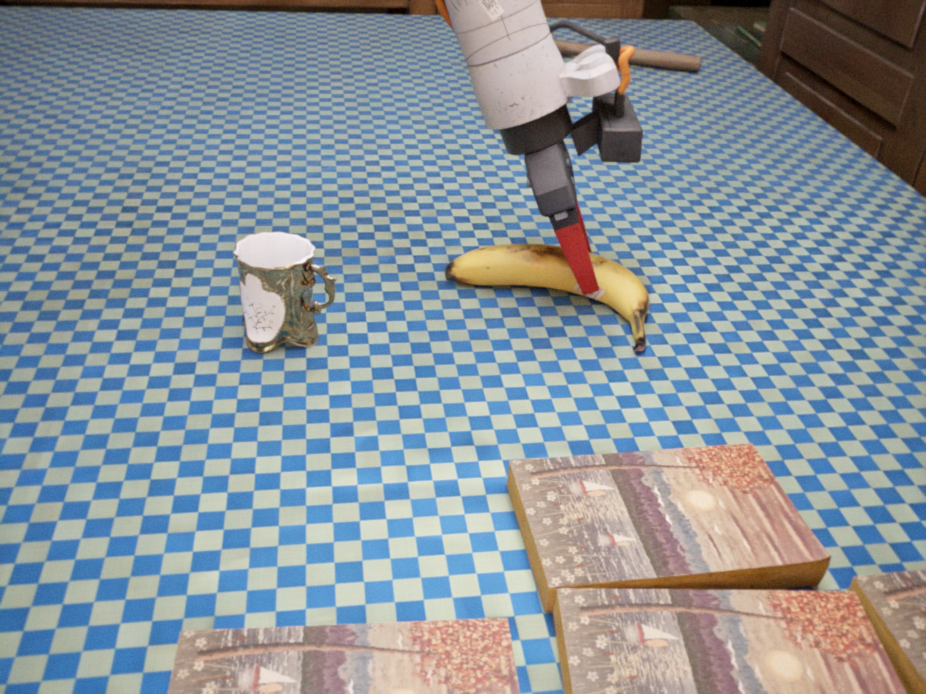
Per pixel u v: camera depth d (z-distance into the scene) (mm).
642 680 454
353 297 787
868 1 1282
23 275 787
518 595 523
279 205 930
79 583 512
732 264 878
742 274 862
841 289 849
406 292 799
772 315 802
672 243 908
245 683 440
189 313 752
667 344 753
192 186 957
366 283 809
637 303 767
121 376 675
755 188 1036
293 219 906
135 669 468
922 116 1175
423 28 1523
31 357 688
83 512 558
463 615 509
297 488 586
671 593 502
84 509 560
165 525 553
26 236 846
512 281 805
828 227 960
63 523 549
